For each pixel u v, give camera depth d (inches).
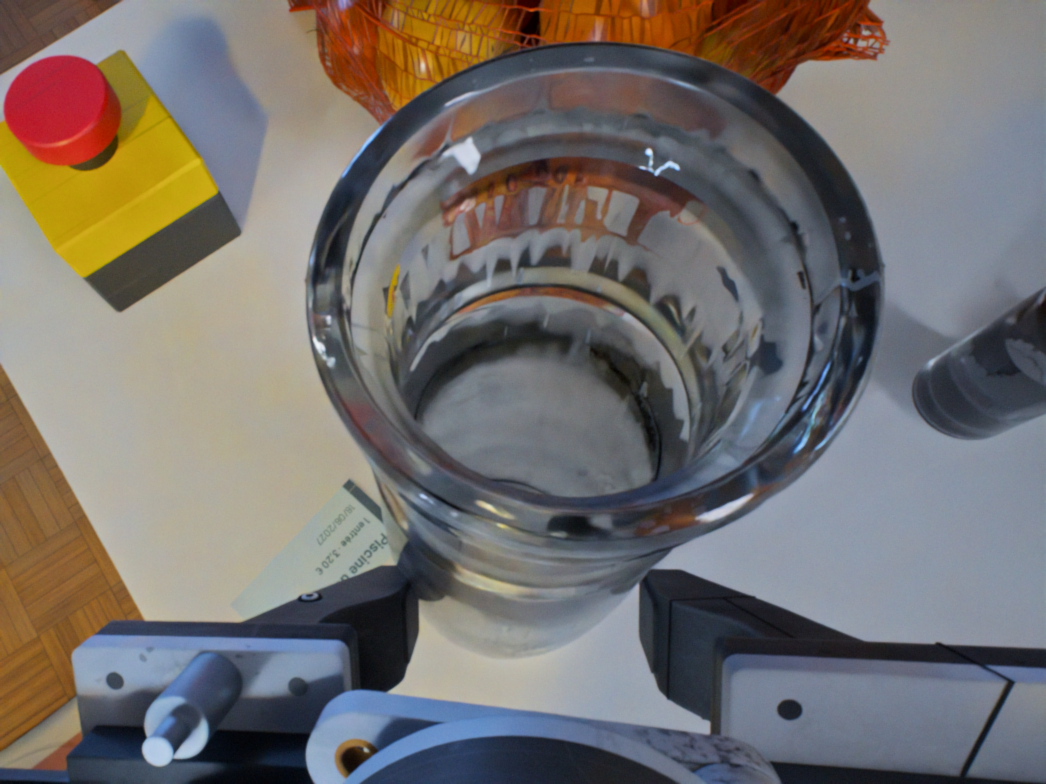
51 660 42.36
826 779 3.81
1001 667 3.81
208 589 11.95
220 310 13.29
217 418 12.73
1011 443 11.30
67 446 12.88
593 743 3.00
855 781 3.79
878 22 11.05
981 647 4.02
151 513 12.40
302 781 4.09
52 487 45.18
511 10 10.01
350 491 12.12
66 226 11.53
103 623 42.61
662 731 3.46
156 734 3.75
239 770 4.14
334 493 12.16
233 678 4.29
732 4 9.69
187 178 11.76
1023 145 12.52
